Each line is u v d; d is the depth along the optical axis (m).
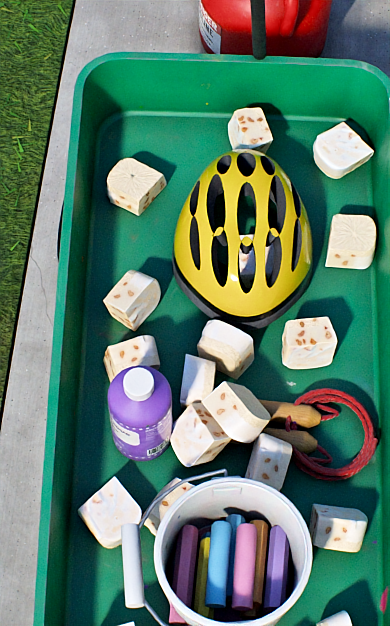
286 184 1.626
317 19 1.996
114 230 1.710
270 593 1.445
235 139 1.739
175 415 1.602
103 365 1.629
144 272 1.684
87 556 1.525
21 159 2.036
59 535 1.482
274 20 1.964
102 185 1.739
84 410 1.604
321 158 1.721
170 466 1.574
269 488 1.428
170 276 1.682
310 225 1.716
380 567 1.520
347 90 1.738
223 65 1.706
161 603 1.502
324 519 1.483
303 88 1.739
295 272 1.604
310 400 1.590
